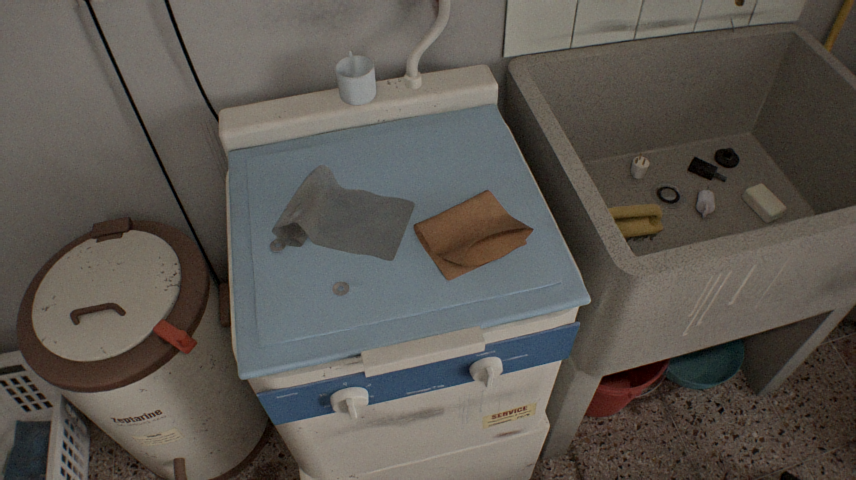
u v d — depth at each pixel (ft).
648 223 4.128
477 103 3.589
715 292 3.146
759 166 4.623
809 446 4.951
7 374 4.857
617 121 4.426
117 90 3.430
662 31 4.013
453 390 3.059
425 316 2.678
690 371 5.467
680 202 4.395
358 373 2.677
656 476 4.883
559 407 4.193
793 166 4.429
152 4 3.098
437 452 3.714
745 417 5.165
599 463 4.980
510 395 3.286
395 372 2.734
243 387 4.430
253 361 2.555
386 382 2.790
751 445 4.998
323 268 2.841
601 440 5.107
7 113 3.336
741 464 4.898
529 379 3.181
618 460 4.988
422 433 3.412
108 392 3.380
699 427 5.134
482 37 3.771
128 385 3.392
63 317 3.469
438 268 2.824
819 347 5.565
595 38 3.939
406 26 3.588
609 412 5.120
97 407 3.529
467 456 3.908
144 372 3.370
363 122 3.500
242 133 3.357
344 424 3.076
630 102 4.310
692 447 5.023
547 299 2.715
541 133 3.492
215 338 3.890
